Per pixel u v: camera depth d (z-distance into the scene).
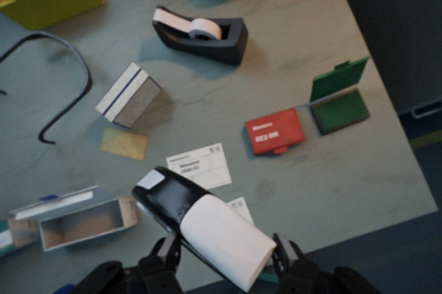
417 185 0.396
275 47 0.439
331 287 0.111
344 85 0.398
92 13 0.482
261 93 0.434
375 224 0.397
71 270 0.440
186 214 0.153
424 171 1.138
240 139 0.431
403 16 0.644
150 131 0.448
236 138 0.432
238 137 0.432
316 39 0.433
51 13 0.462
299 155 0.419
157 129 0.447
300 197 0.412
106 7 0.480
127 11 0.475
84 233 0.441
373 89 0.416
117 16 0.476
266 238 0.149
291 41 0.437
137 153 0.446
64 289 0.417
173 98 0.450
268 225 0.413
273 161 0.422
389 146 0.405
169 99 0.450
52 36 0.436
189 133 0.441
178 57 0.456
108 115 0.391
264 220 0.415
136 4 0.474
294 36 0.438
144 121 0.451
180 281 0.420
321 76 0.357
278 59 0.437
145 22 0.469
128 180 0.444
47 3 0.441
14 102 0.481
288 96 0.429
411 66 0.673
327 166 0.412
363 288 0.103
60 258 0.444
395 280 1.110
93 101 0.465
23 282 0.447
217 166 0.430
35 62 0.485
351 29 0.429
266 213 0.416
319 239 0.403
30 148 0.469
